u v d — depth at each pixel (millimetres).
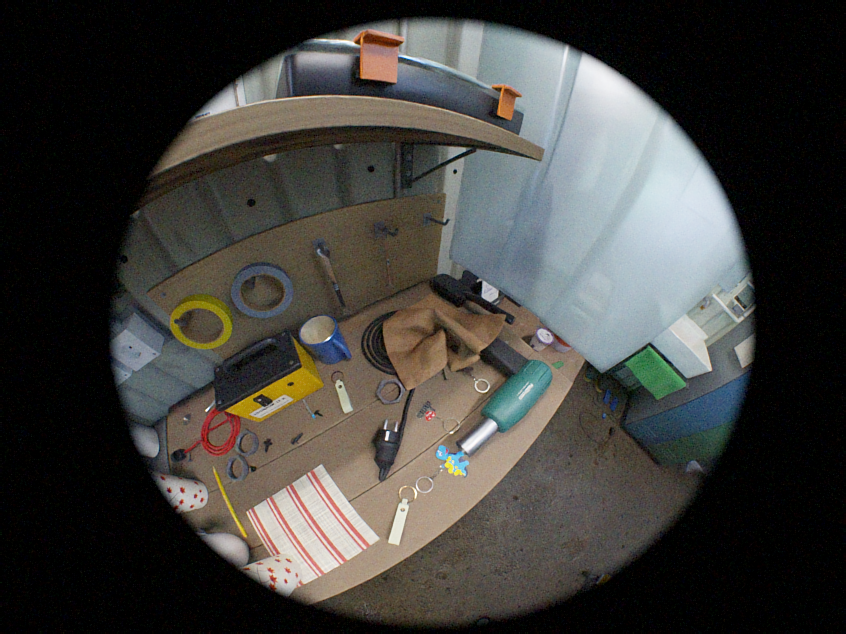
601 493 734
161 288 142
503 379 396
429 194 388
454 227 538
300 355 296
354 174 272
